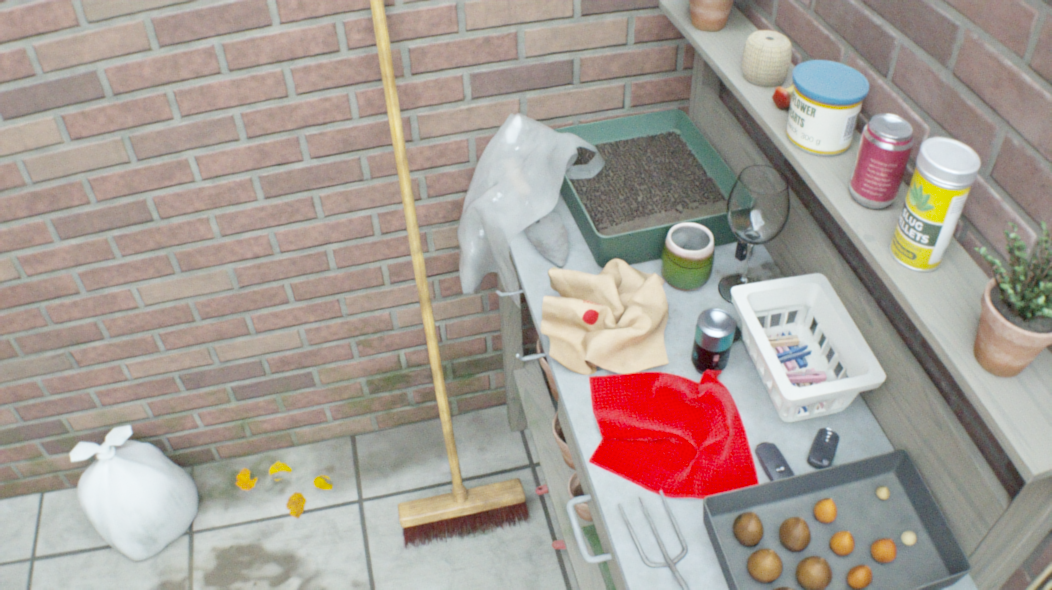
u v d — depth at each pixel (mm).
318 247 1780
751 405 1211
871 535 1041
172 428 2062
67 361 1820
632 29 1592
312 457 2200
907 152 966
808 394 1096
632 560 1040
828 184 1073
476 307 2022
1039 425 778
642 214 1478
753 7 1424
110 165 1512
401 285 1915
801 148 1134
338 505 2094
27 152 1442
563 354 1260
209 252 1716
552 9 1523
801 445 1155
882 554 994
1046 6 764
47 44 1314
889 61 1064
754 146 1447
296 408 2121
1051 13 760
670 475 1126
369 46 1487
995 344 798
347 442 2234
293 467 2177
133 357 1864
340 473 2161
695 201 1502
